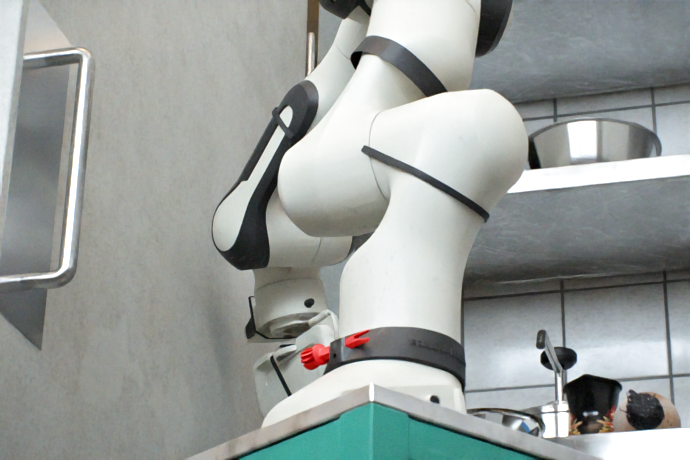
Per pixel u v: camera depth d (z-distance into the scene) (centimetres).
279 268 229.9
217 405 235.5
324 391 153.2
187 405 224.1
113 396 200.5
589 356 269.4
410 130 168.5
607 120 257.0
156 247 218.8
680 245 263.9
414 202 165.7
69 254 179.1
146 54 222.2
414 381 157.6
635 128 258.4
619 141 256.9
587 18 268.9
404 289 163.0
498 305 276.8
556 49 276.7
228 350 242.3
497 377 271.7
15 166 180.7
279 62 281.7
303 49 297.0
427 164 166.3
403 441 135.4
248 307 253.1
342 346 160.6
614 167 247.8
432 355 160.3
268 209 218.1
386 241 165.1
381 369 157.4
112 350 201.6
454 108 167.4
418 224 165.3
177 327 223.4
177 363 222.1
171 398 218.7
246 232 218.3
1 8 187.0
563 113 288.8
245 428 246.2
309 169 173.9
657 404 197.8
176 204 227.6
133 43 218.1
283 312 228.0
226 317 242.9
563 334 272.2
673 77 283.3
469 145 165.7
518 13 268.0
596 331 270.9
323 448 137.7
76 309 192.7
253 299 255.8
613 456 193.2
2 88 182.4
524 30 272.1
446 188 165.8
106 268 202.2
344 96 177.0
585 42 274.8
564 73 282.9
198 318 231.5
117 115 210.4
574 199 251.6
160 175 222.8
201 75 242.7
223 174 247.9
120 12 214.7
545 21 269.8
